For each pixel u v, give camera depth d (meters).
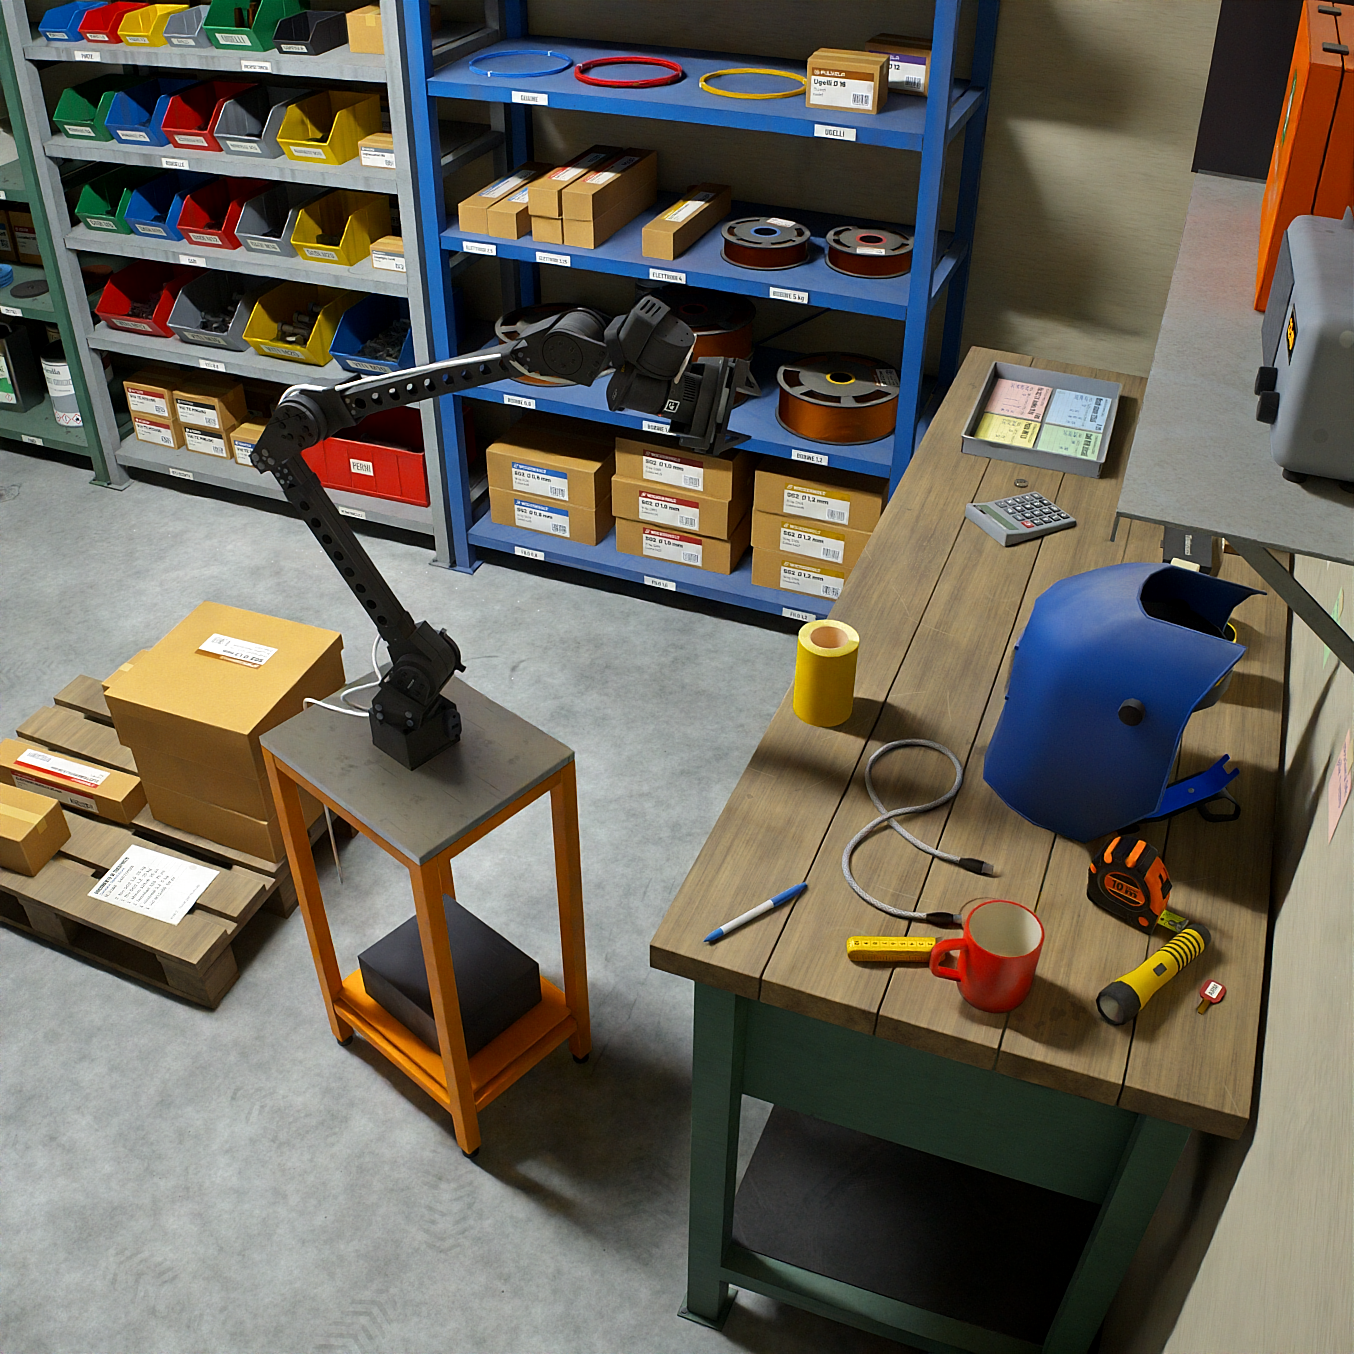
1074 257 3.126
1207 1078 1.331
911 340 2.853
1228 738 1.762
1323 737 1.498
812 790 1.684
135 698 2.491
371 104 3.264
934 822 1.637
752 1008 1.628
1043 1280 1.882
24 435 4.109
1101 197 3.024
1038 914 1.517
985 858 1.588
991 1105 1.567
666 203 3.328
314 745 1.998
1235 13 1.724
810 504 3.241
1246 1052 1.355
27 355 4.171
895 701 1.825
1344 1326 0.812
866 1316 1.847
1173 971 1.416
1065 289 3.177
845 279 2.930
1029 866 1.577
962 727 1.781
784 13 3.062
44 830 2.580
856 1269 1.903
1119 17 2.793
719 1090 1.659
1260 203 1.762
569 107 2.851
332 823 2.869
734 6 3.095
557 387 3.348
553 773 1.981
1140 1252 1.848
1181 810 1.613
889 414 3.129
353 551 1.821
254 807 2.543
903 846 1.605
